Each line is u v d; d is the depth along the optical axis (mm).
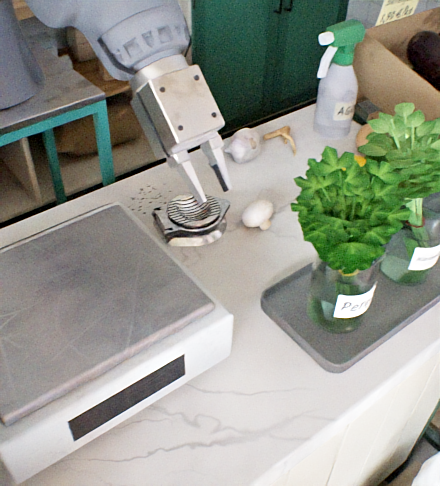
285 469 608
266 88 2603
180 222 828
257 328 724
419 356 695
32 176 2114
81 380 544
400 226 566
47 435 534
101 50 570
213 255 823
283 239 851
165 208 862
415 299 760
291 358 690
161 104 560
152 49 555
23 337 576
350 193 594
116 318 597
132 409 603
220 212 888
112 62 565
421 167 637
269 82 2593
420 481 966
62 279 638
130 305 610
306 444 607
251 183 955
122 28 546
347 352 693
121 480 573
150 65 565
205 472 581
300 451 604
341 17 2643
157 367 587
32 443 526
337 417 631
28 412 521
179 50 590
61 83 1182
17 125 1067
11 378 539
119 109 2387
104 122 1194
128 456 593
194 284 636
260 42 2427
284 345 704
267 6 2335
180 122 567
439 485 963
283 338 712
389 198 575
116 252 672
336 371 665
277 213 897
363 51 1088
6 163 2392
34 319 594
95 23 556
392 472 1459
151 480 574
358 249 548
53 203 2309
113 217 720
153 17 547
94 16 552
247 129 984
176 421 624
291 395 651
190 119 573
